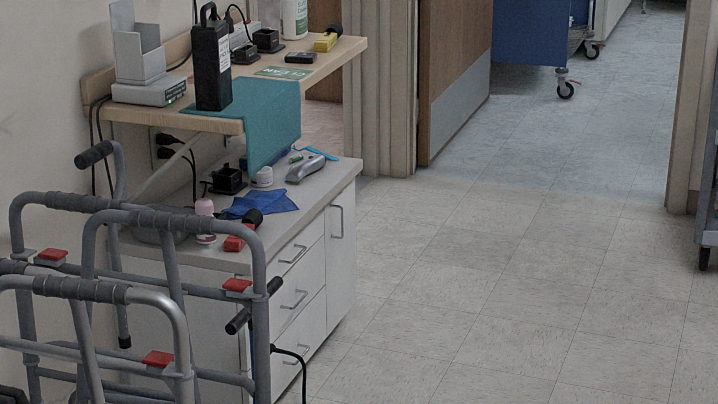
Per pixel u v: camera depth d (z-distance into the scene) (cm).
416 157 466.9
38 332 240.0
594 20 603.8
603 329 326.9
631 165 455.4
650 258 372.1
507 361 310.4
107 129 255.2
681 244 382.4
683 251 377.1
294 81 256.9
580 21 607.5
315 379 302.5
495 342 320.4
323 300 302.7
